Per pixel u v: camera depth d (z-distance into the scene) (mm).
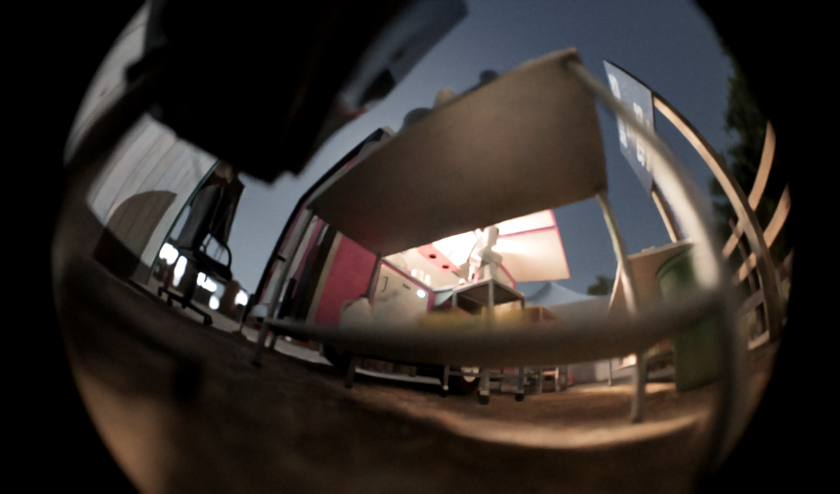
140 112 79
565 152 623
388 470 218
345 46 211
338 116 430
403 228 1162
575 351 267
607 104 261
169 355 145
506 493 156
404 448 323
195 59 114
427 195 932
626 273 513
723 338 58
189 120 238
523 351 274
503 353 304
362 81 385
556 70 407
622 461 144
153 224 870
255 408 286
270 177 389
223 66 162
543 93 479
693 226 120
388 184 907
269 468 128
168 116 212
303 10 130
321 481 145
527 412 820
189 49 96
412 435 419
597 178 666
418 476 211
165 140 581
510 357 348
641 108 1140
